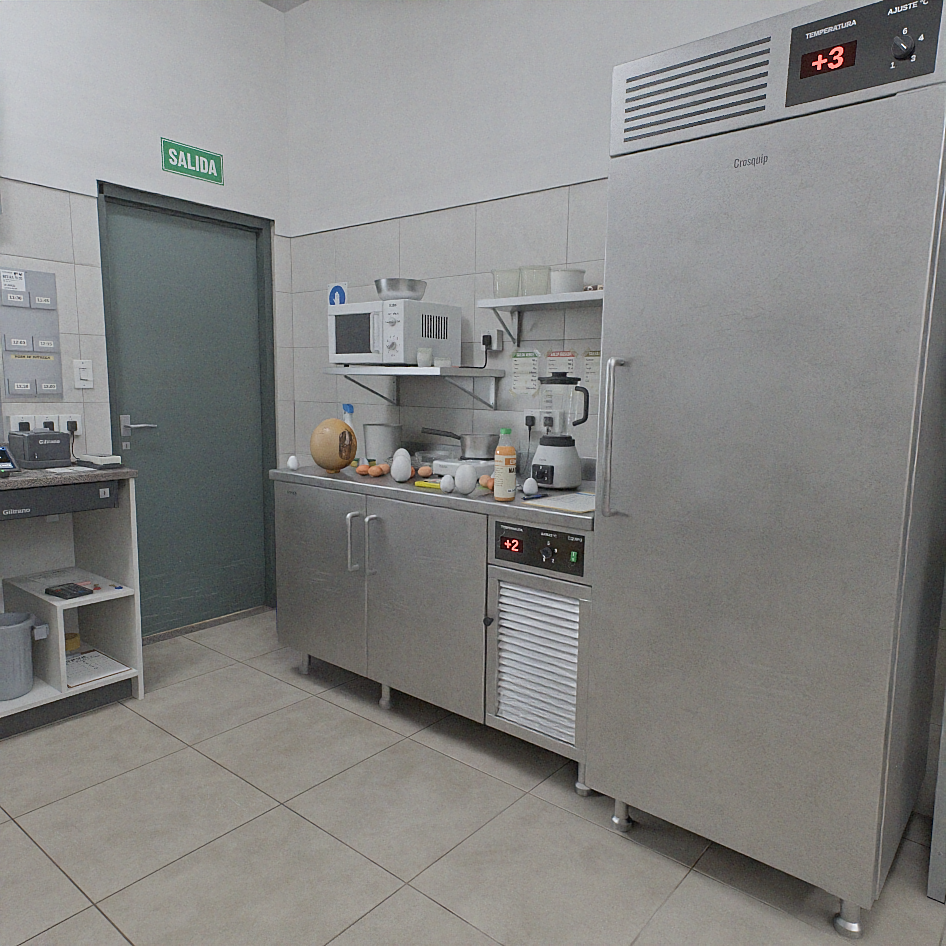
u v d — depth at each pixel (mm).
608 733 1908
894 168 1384
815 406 1508
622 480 1810
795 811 1616
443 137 3025
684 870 1863
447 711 2723
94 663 2832
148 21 3102
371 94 3267
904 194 1377
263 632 3546
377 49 3217
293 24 3557
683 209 1648
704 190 1614
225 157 3422
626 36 2475
